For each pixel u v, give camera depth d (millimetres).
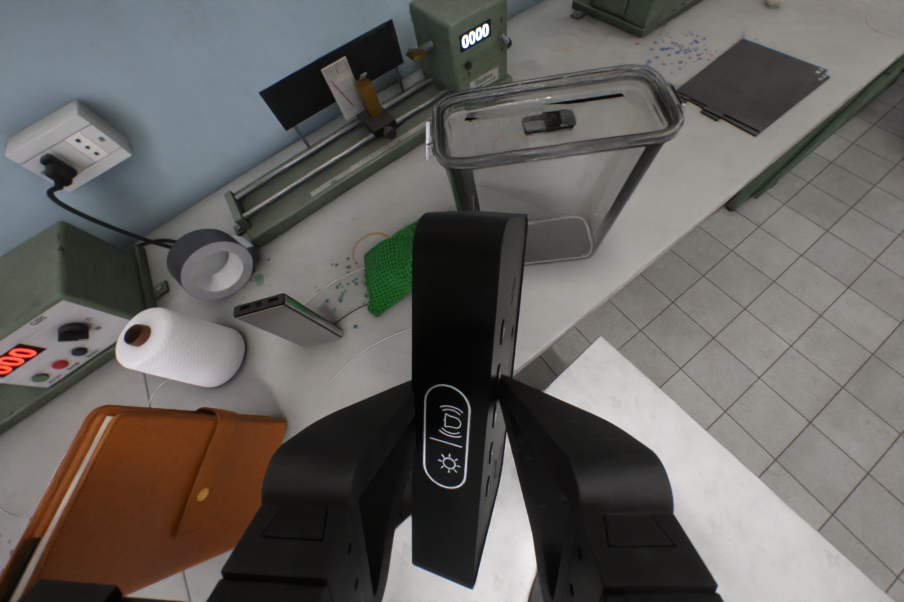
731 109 560
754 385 1141
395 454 106
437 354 106
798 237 1349
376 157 607
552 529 85
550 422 83
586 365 463
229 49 533
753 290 1285
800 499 983
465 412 108
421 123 629
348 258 550
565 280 474
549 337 442
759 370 1159
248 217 592
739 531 357
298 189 603
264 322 385
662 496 60
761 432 1077
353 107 601
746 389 1139
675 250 1410
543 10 795
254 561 53
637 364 1235
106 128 490
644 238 484
